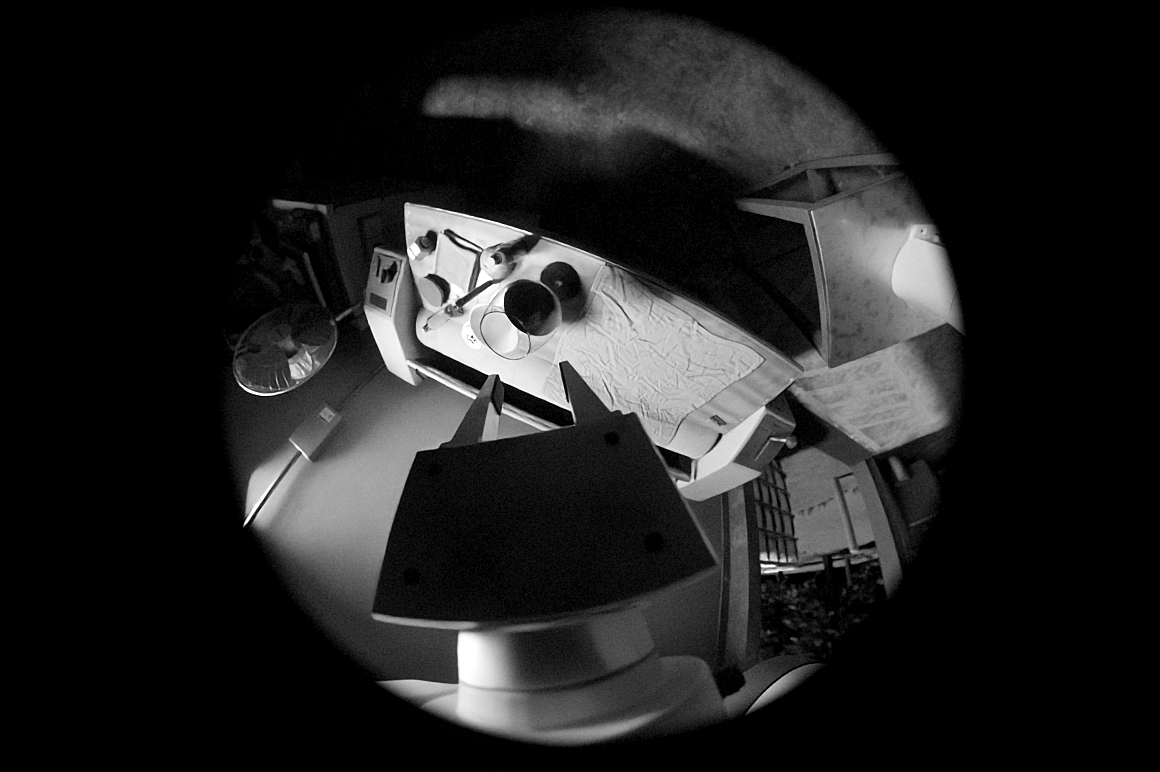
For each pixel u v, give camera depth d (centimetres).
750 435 53.1
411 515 6.3
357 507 46.0
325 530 36.7
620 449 8.7
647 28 37.2
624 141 79.2
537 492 7.3
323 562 30.9
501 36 43.6
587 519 6.4
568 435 9.5
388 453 60.9
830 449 173.3
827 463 189.2
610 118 72.4
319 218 44.6
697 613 53.6
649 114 67.6
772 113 50.1
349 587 30.8
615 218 106.9
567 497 7.1
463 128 81.6
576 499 7.0
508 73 59.4
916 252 15.8
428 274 49.5
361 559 37.5
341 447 54.1
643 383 56.5
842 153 47.1
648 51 45.7
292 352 43.6
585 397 14.2
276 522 28.6
